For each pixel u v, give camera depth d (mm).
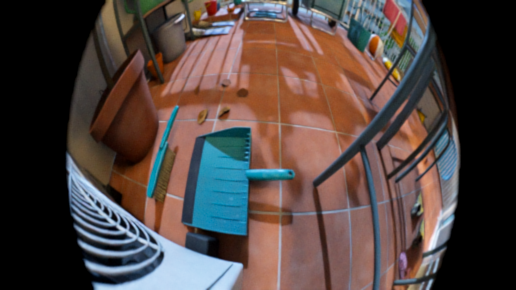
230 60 623
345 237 307
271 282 264
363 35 843
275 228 322
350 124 485
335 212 340
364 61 891
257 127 445
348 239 304
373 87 683
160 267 76
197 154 389
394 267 220
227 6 1095
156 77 581
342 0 679
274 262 286
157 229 283
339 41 979
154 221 291
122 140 233
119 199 270
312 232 318
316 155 413
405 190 359
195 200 333
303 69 617
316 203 351
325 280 260
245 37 766
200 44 747
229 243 300
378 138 473
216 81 544
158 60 517
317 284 257
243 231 313
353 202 350
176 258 126
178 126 438
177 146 403
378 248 116
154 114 393
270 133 437
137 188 322
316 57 702
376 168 404
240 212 332
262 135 433
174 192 339
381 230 301
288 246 304
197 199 334
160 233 280
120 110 188
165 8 492
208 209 327
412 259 188
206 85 533
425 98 644
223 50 678
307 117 477
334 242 304
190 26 694
